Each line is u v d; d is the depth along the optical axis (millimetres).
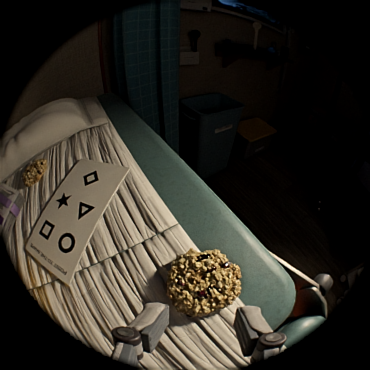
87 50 441
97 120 335
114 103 432
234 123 1051
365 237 916
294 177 1376
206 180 1321
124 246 178
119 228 192
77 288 137
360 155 640
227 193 1248
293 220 1099
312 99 1874
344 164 752
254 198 1223
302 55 1232
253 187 1289
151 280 156
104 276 153
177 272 154
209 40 779
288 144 1704
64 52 376
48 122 267
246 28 778
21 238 159
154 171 257
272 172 1403
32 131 249
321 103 1770
